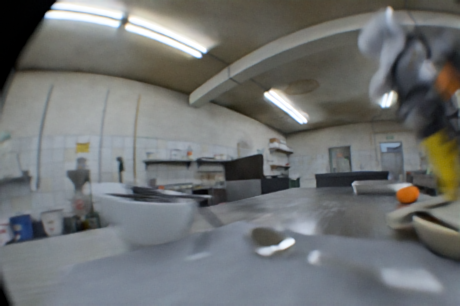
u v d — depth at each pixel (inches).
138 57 51.35
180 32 45.31
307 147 243.09
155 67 65.22
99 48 30.66
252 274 5.11
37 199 25.82
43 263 2.37
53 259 3.14
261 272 5.22
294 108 156.44
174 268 5.32
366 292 3.22
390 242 5.69
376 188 21.10
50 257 3.13
